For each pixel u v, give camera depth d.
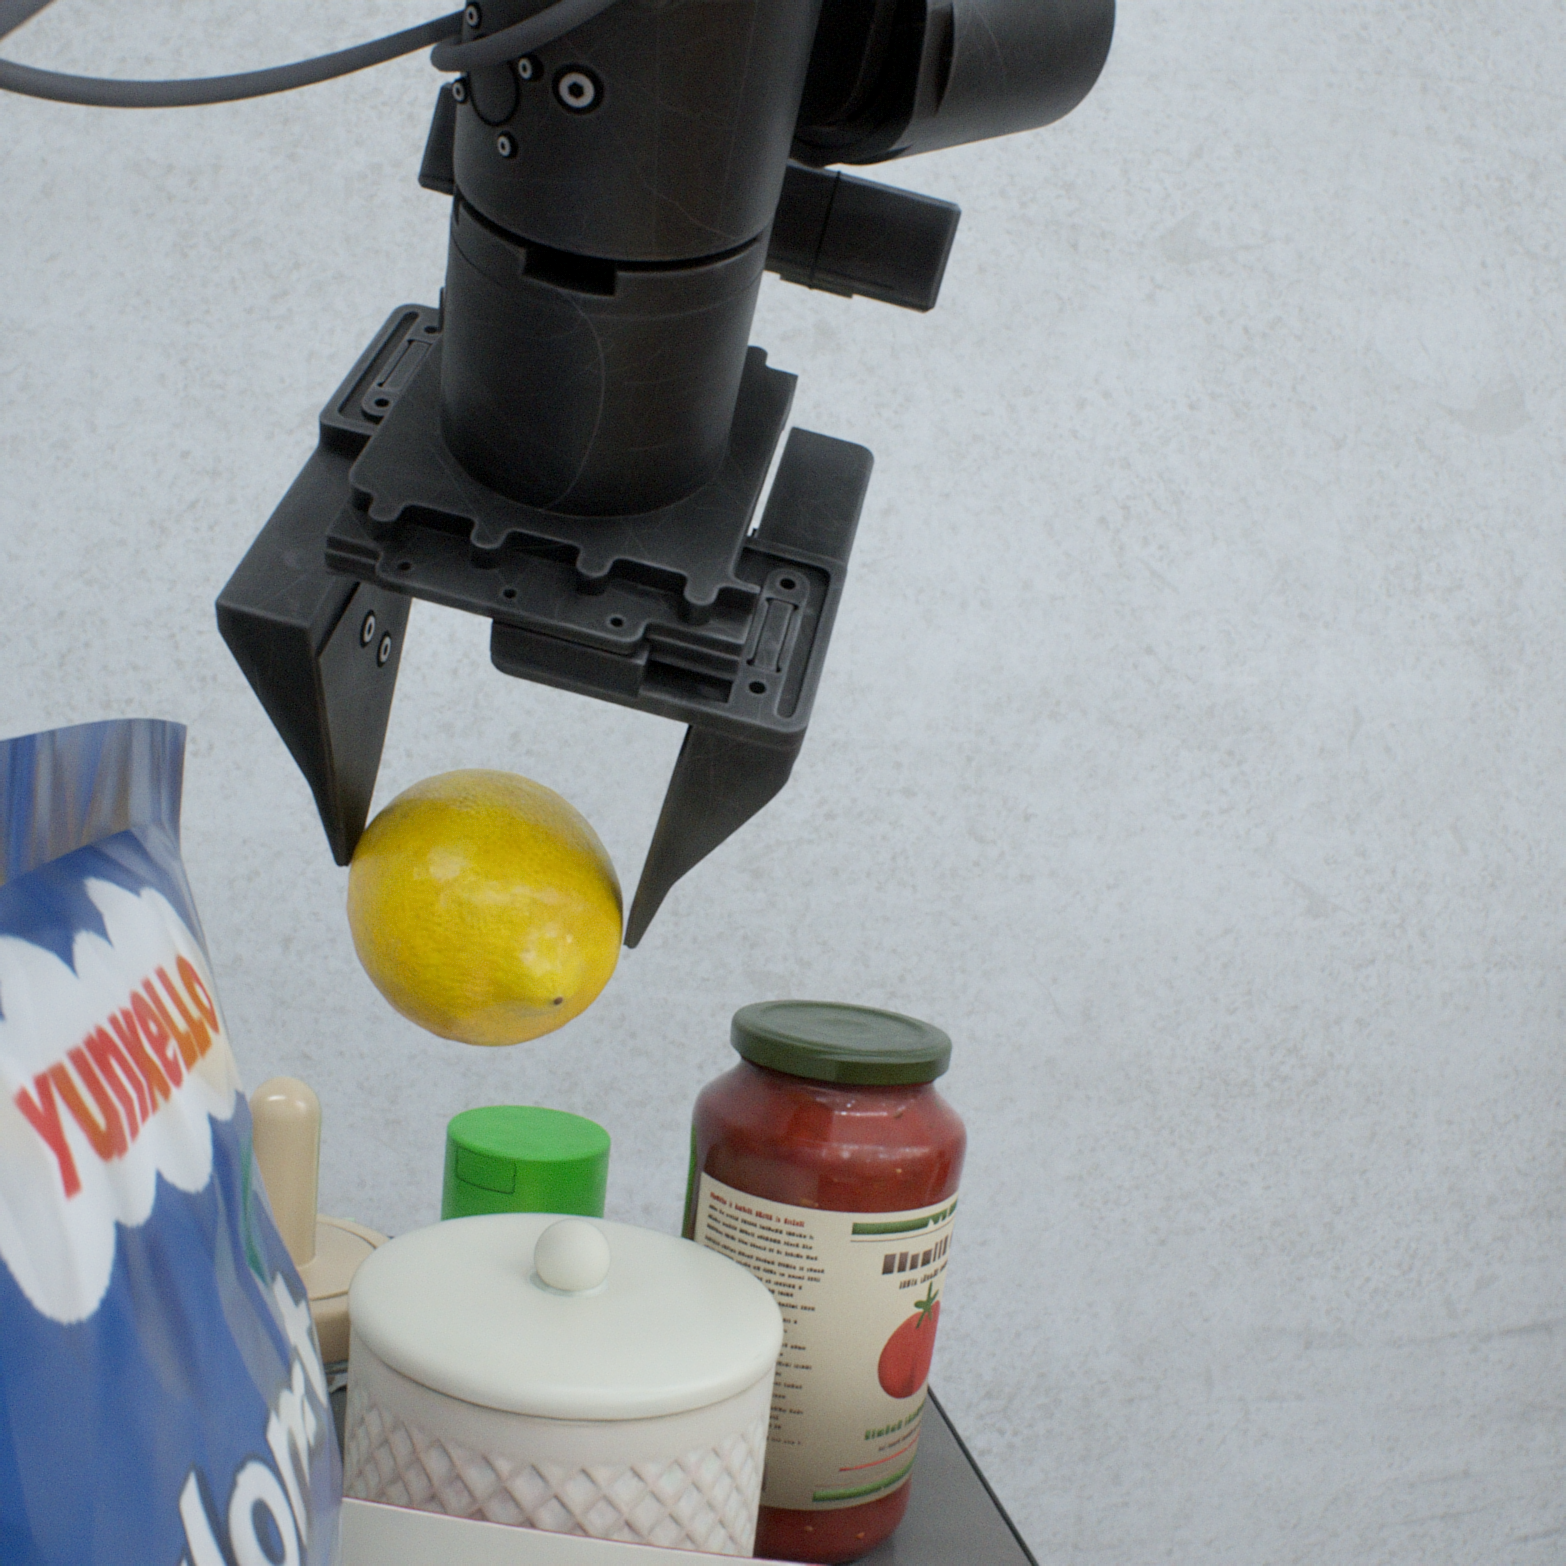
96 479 0.760
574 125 0.220
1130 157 0.837
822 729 0.845
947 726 0.857
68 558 0.762
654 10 0.205
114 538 0.766
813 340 0.818
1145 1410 0.935
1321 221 0.862
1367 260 0.870
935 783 0.860
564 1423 0.317
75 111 0.733
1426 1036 0.939
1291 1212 0.936
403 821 0.327
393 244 0.773
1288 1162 0.931
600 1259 0.363
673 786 0.299
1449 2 0.862
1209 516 0.870
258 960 0.805
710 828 0.306
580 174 0.226
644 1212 0.859
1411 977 0.931
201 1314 0.156
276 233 0.762
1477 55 0.869
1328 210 0.862
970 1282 0.901
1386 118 0.862
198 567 0.776
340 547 0.277
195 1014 0.185
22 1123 0.129
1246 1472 0.956
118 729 0.200
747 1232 0.428
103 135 0.738
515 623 0.273
